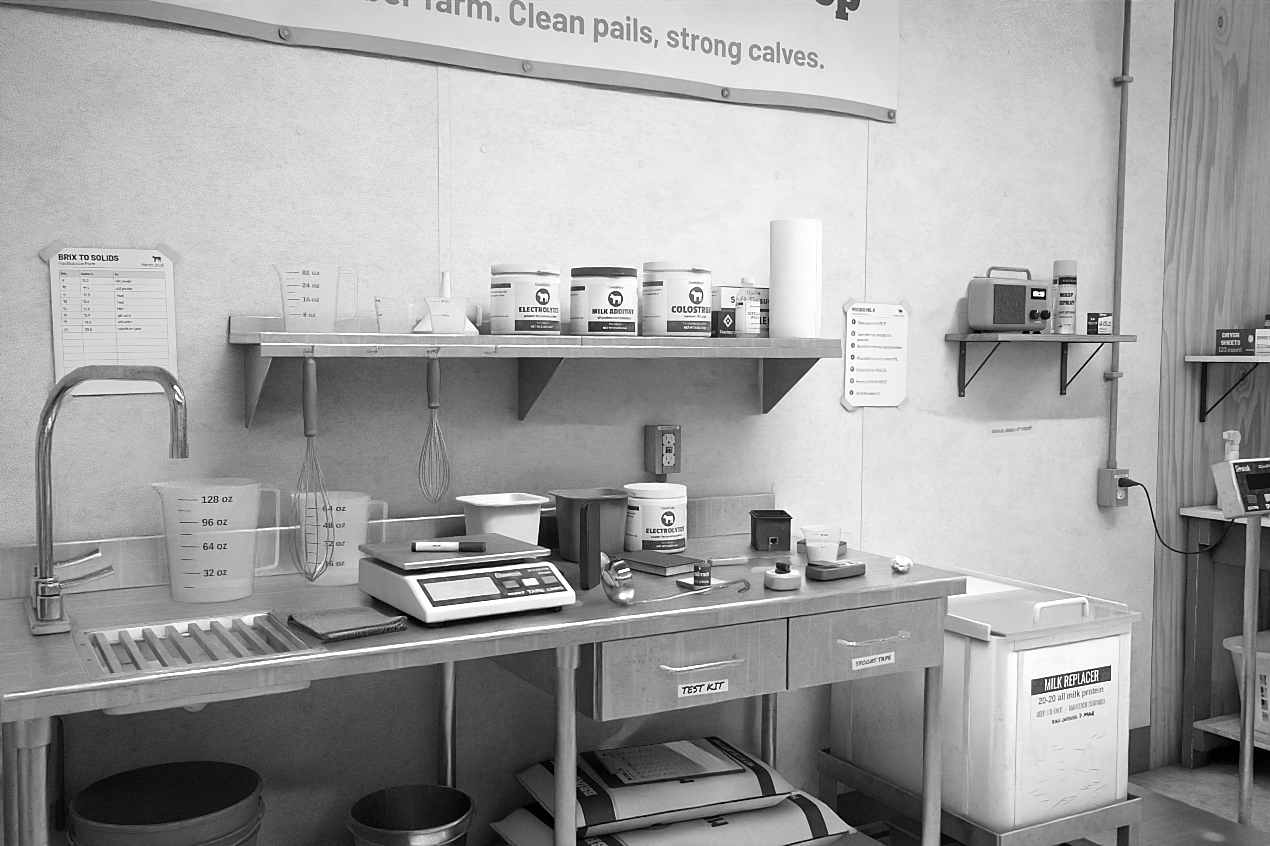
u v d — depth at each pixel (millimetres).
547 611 2160
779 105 3082
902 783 2890
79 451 2315
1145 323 3831
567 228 2802
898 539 3367
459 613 2035
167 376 1870
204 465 2429
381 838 2351
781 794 2680
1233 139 3992
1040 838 2670
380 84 2564
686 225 2963
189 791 2232
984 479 3519
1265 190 4092
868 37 3194
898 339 3319
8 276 2239
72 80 2274
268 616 2129
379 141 2569
